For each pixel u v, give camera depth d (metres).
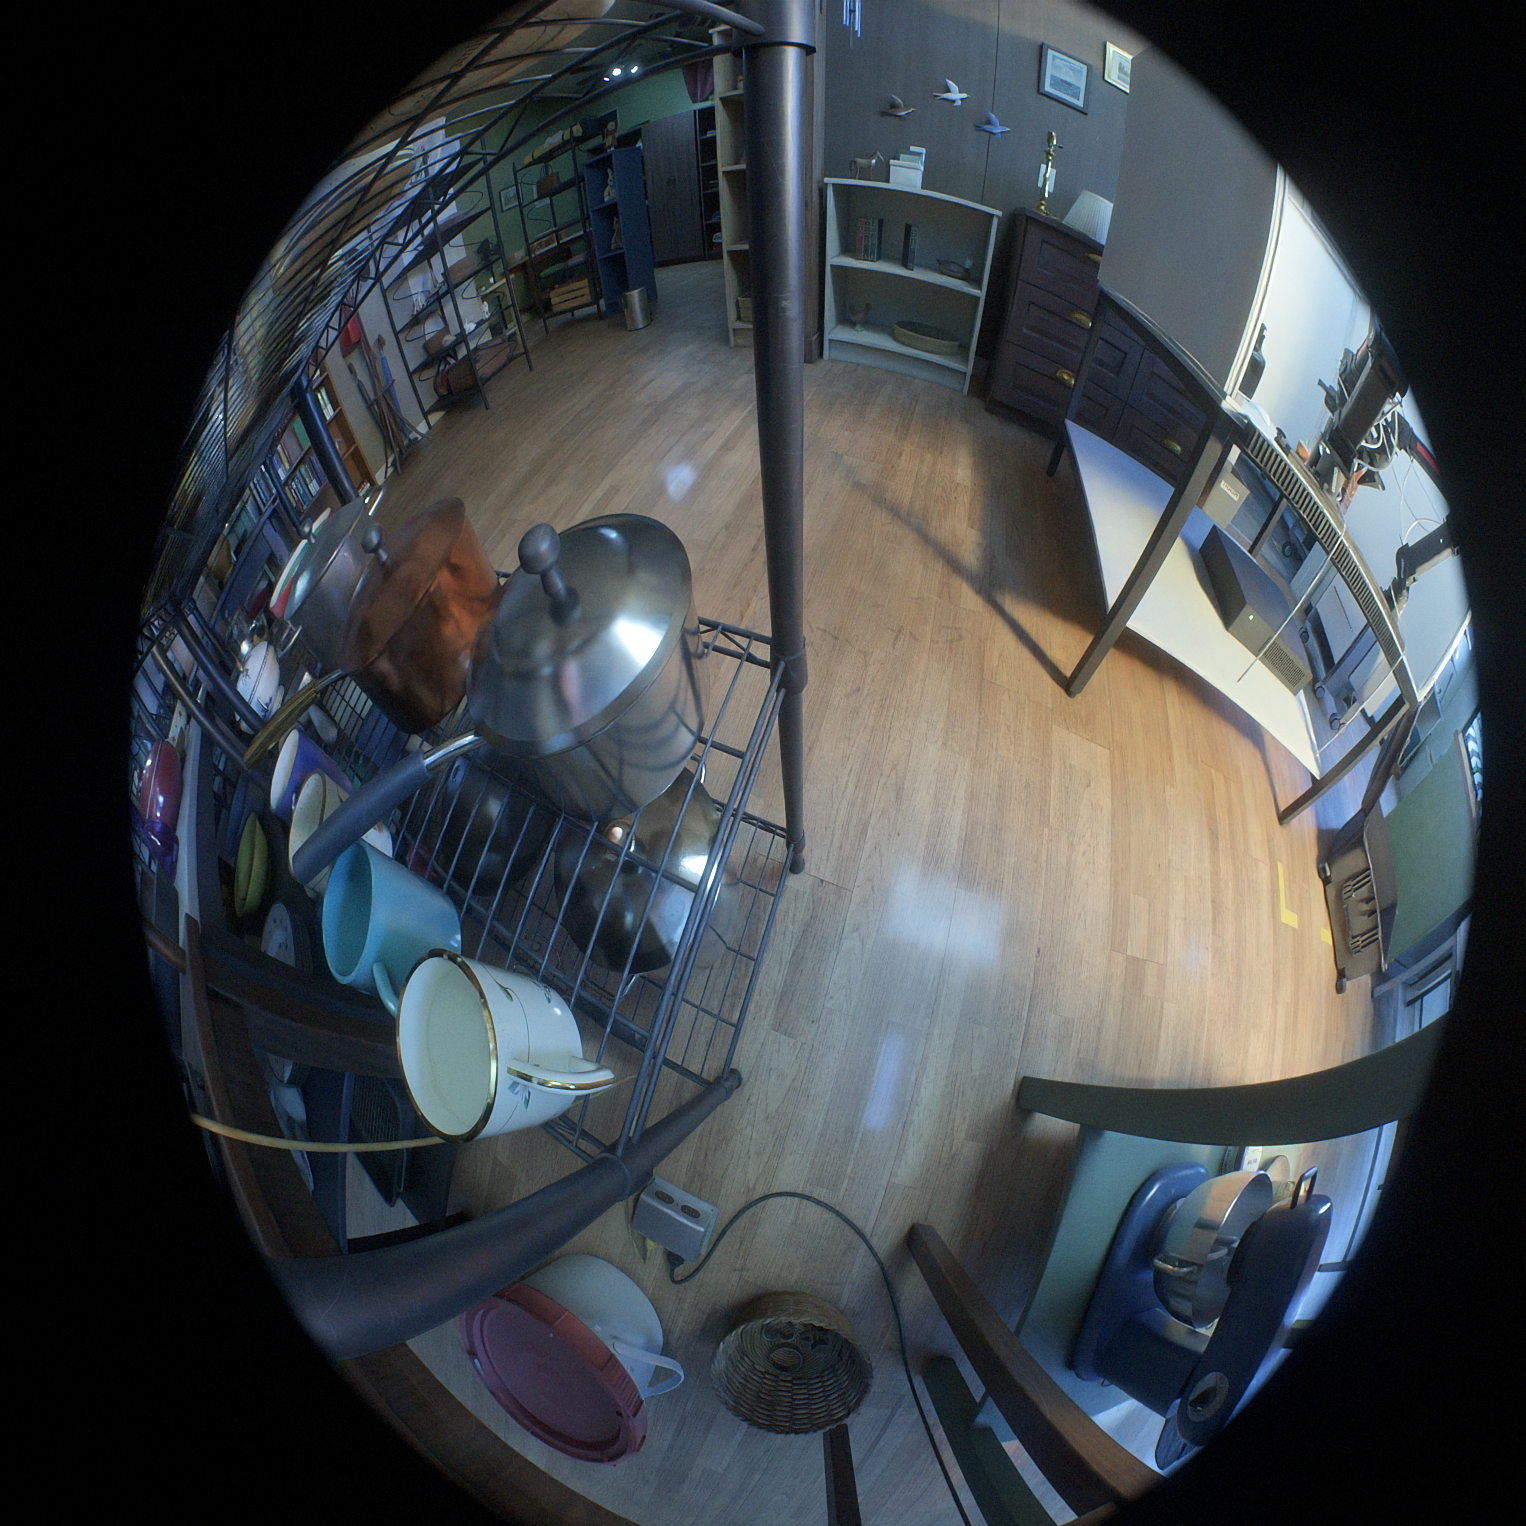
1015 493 1.259
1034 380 1.283
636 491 1.231
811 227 1.137
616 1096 0.608
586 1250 0.477
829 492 1.203
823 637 0.977
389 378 1.299
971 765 0.856
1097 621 1.037
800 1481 0.236
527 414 1.654
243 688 0.224
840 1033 0.666
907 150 0.887
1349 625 0.698
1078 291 0.906
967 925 0.733
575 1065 0.190
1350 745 0.926
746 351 1.744
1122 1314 0.232
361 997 0.296
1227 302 0.204
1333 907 0.598
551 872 0.760
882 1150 0.585
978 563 1.096
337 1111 0.208
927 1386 0.347
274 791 0.178
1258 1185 0.182
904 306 1.557
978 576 1.075
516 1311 0.246
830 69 0.604
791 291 0.134
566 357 2.024
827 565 1.072
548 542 0.184
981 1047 0.647
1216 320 0.249
